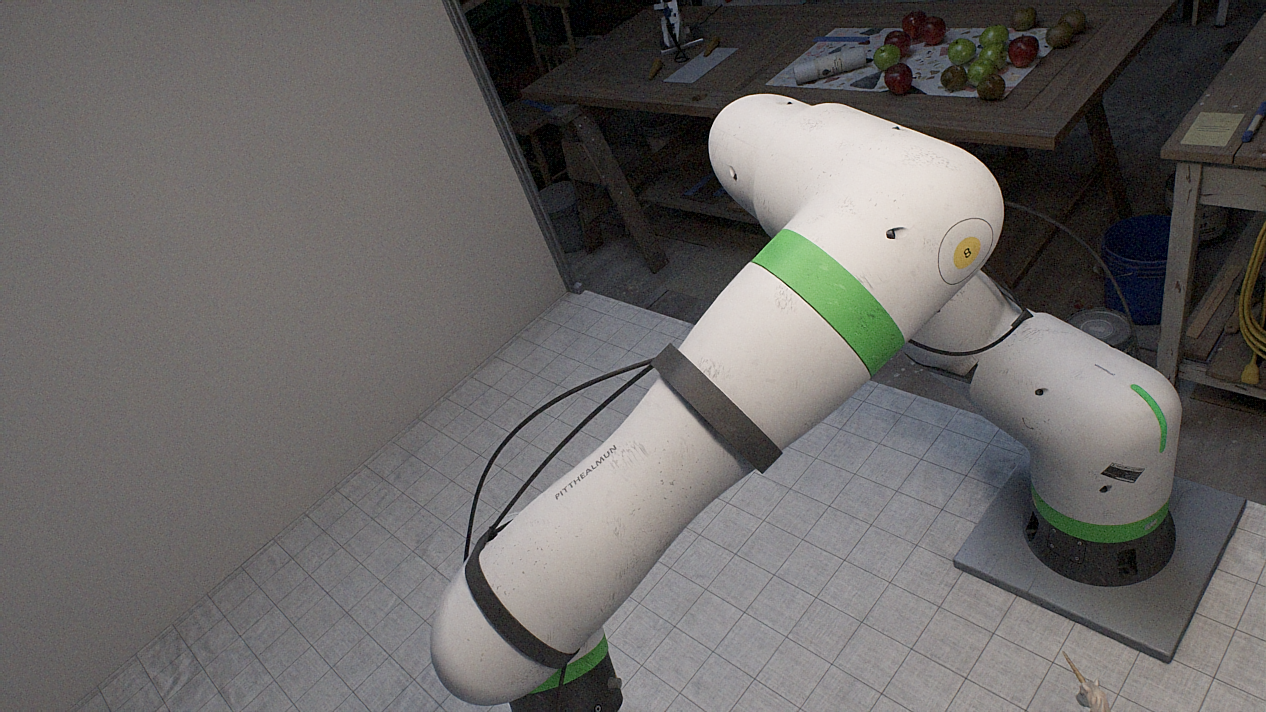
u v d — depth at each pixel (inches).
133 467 49.52
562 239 144.68
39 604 47.92
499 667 23.36
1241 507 37.38
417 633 46.96
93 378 46.81
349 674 46.21
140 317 47.67
